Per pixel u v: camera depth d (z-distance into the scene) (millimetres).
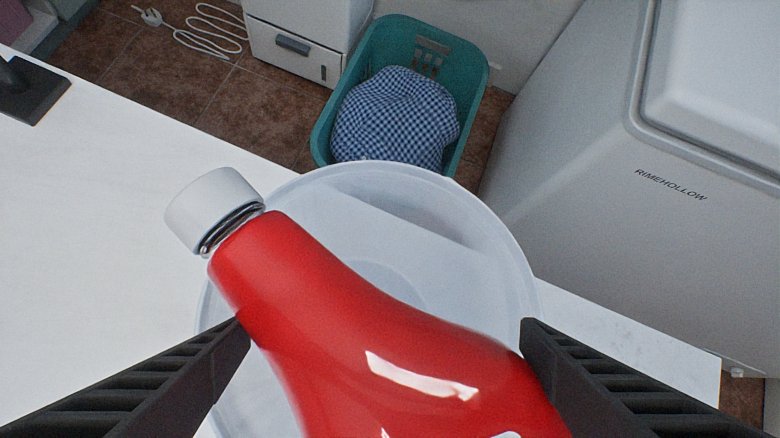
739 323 894
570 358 110
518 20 1218
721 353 1091
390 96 1081
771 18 515
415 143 1024
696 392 425
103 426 80
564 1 1118
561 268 979
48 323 358
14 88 404
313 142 1010
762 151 472
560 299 437
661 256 765
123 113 434
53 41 1257
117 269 382
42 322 358
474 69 1212
